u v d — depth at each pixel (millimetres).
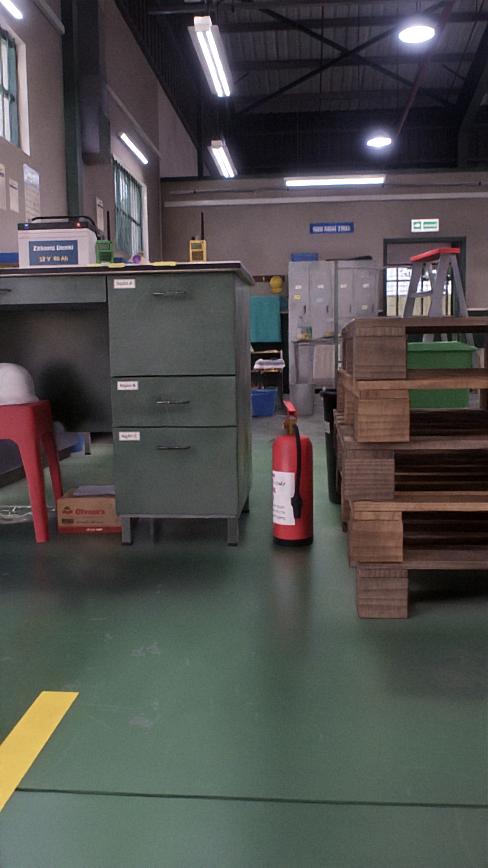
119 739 1170
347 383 1998
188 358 2224
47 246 2561
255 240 10023
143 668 1434
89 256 2563
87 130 6310
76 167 6096
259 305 10011
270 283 9997
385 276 9922
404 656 1471
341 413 2360
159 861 885
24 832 941
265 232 9999
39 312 2780
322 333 9649
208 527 2574
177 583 1958
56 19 5740
